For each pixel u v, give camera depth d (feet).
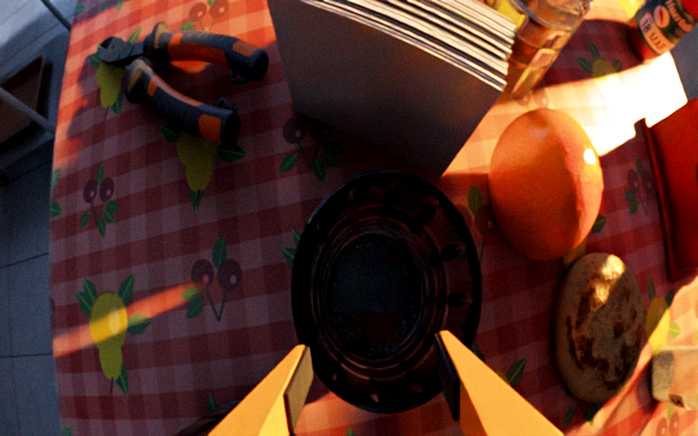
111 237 0.733
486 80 0.404
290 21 0.477
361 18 0.419
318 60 0.543
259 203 0.737
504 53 0.410
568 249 0.537
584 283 0.650
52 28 3.781
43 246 3.263
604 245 0.708
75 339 0.696
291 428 0.292
